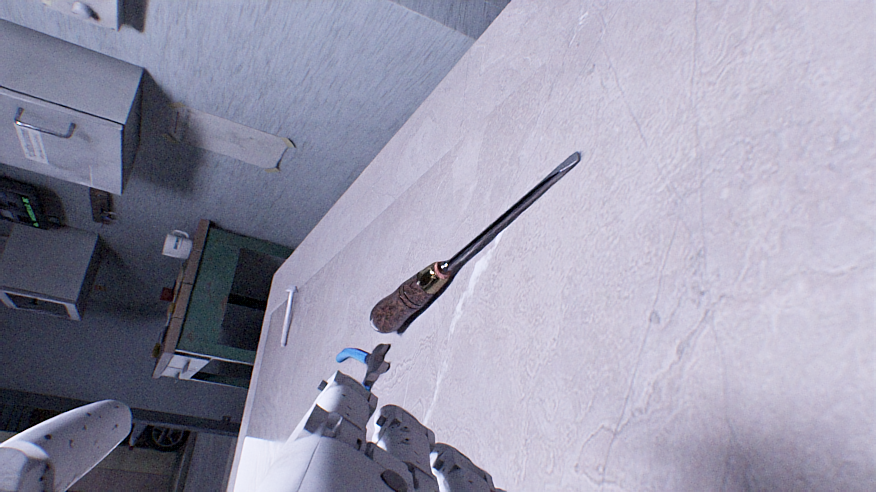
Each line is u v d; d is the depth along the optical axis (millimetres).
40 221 2274
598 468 274
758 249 228
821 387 194
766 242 225
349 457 107
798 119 226
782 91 236
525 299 365
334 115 1466
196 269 2154
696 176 265
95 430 125
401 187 644
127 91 1345
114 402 136
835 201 205
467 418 391
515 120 438
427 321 487
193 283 2158
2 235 2684
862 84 207
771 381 209
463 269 452
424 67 1250
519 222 395
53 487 112
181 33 1243
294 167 1756
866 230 194
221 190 1978
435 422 430
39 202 2120
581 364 303
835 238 202
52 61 1292
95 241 2551
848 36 217
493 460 351
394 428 163
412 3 1108
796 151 224
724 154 254
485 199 449
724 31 272
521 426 335
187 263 2185
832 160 210
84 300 2722
